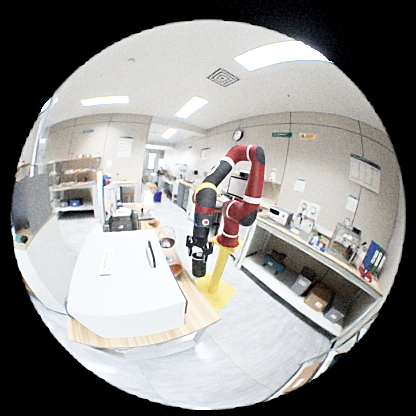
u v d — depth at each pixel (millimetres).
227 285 1413
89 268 228
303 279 1045
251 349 581
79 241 1326
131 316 178
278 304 1115
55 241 471
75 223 1699
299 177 1492
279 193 1825
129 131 2346
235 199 899
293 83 597
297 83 556
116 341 162
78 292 138
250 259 1798
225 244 969
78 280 169
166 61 552
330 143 924
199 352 559
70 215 1873
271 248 1980
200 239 526
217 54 462
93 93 627
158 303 225
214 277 1150
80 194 2138
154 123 2615
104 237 390
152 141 5719
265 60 386
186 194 3954
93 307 133
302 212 1295
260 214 1668
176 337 274
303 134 1259
